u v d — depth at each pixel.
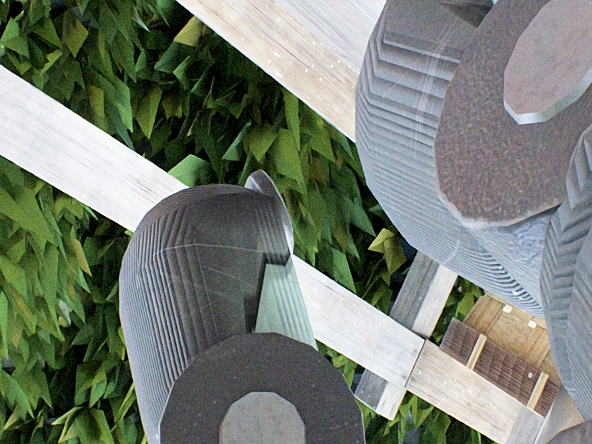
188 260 0.166
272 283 0.166
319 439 0.155
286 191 4.813
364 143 0.117
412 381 4.065
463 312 4.994
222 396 0.157
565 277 0.084
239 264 0.166
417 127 0.107
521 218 0.087
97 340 4.462
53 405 4.451
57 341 4.439
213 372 0.158
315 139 4.946
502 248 0.091
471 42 0.102
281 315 0.164
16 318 4.282
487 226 0.089
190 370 0.158
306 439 0.155
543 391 0.907
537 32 0.095
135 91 4.564
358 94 0.118
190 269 0.166
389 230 5.066
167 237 0.169
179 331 0.163
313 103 3.450
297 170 4.492
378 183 0.116
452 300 5.042
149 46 4.584
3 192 3.848
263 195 0.174
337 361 5.015
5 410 4.374
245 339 0.160
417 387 4.090
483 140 0.094
